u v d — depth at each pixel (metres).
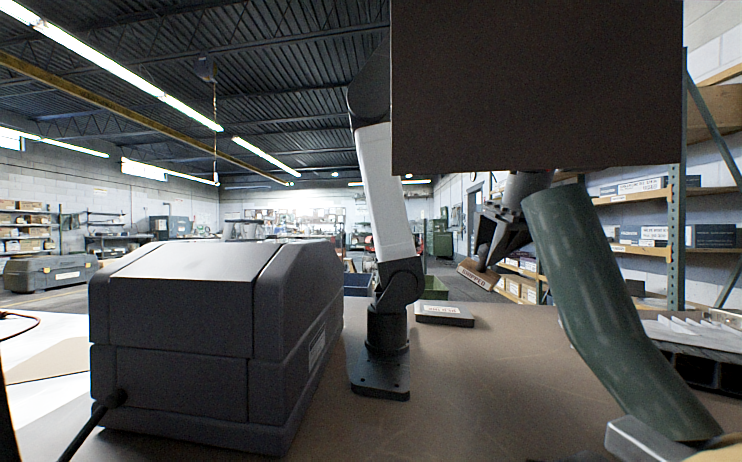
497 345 0.363
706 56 1.504
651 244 1.470
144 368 0.199
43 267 3.858
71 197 6.688
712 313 0.443
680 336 0.306
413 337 0.391
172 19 3.164
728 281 1.284
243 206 12.243
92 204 7.161
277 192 11.913
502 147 0.196
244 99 5.144
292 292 0.194
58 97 5.037
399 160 0.210
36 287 3.790
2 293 3.836
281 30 3.391
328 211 11.439
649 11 0.178
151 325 0.198
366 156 0.321
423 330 0.417
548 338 0.385
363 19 3.219
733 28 1.388
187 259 0.221
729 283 1.278
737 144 1.372
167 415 0.197
